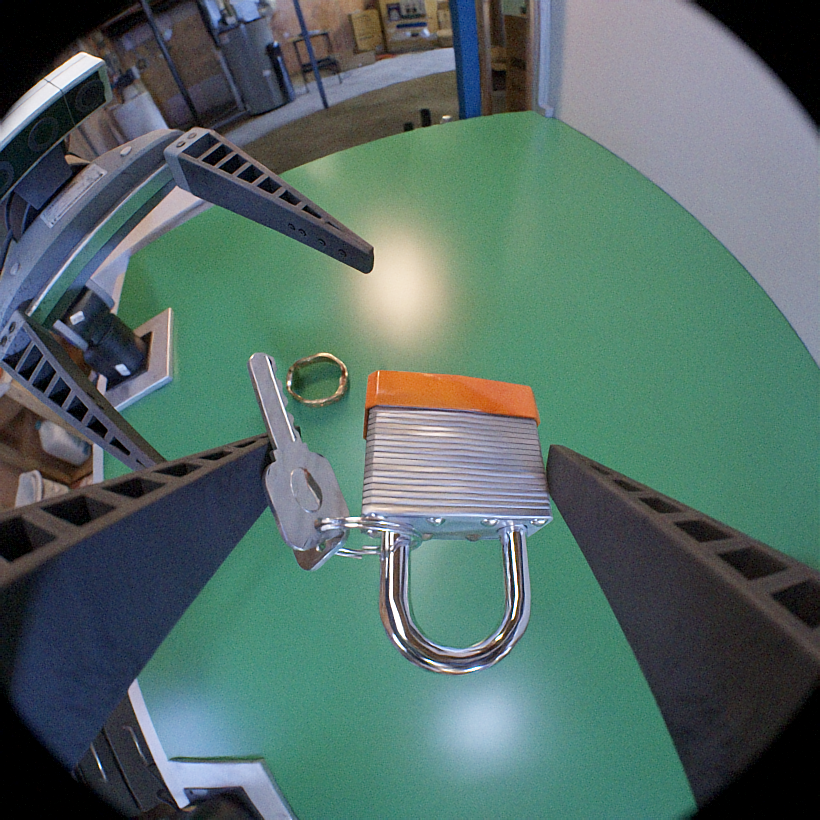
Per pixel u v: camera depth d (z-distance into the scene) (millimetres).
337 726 268
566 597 299
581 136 638
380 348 440
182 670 299
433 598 317
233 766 235
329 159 679
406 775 237
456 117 2452
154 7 1895
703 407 352
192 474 54
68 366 93
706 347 384
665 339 397
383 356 435
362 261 119
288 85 3071
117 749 437
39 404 807
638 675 249
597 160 586
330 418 409
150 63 2851
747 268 427
